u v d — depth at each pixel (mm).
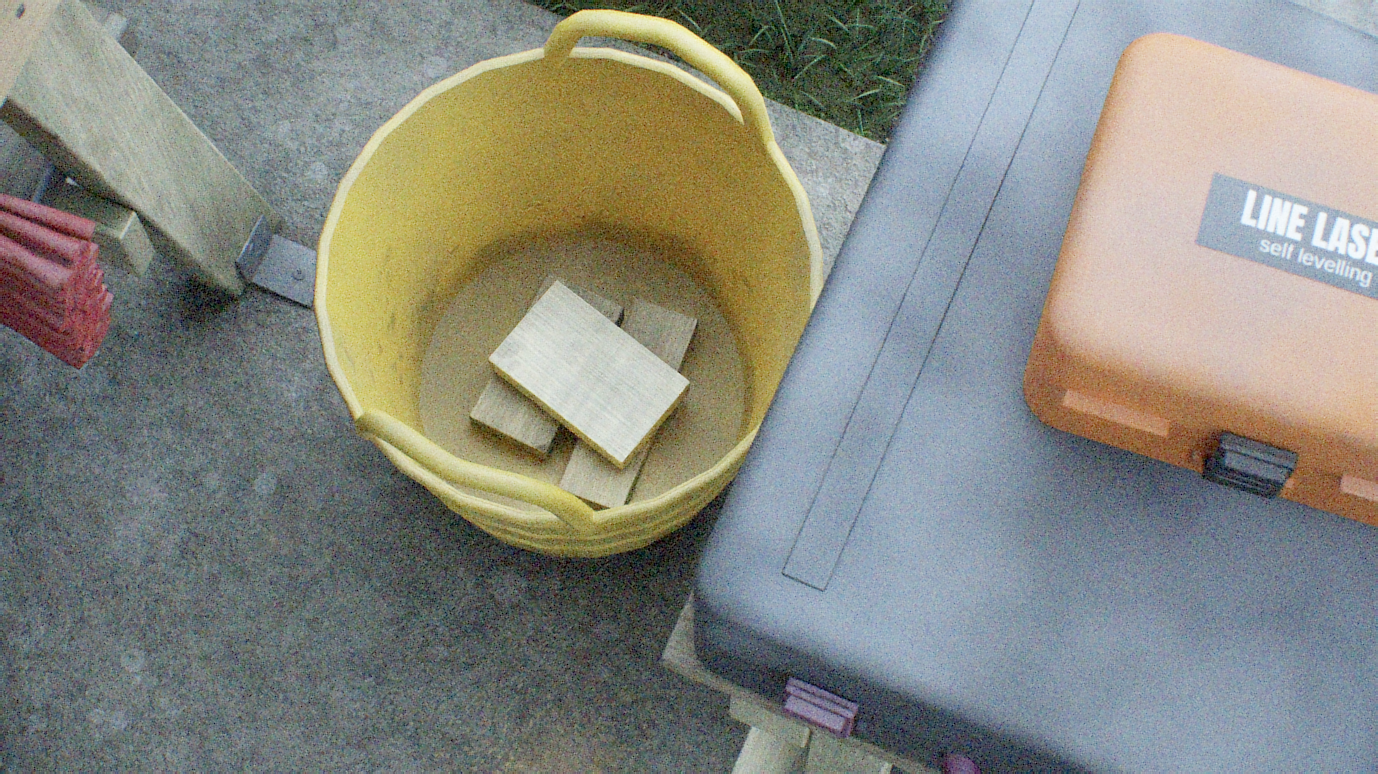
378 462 1928
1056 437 1302
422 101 1760
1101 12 1373
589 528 1672
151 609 1895
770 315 1851
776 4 2017
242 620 1892
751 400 1921
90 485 1924
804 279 1741
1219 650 1268
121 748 1863
